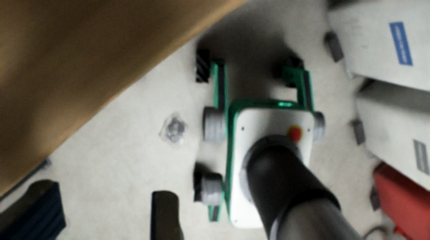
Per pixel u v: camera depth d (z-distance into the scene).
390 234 1.341
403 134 0.817
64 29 0.077
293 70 0.808
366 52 0.834
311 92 0.741
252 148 0.632
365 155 1.162
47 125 0.084
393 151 0.923
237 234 1.189
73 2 0.075
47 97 0.082
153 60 0.084
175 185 1.082
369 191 1.227
